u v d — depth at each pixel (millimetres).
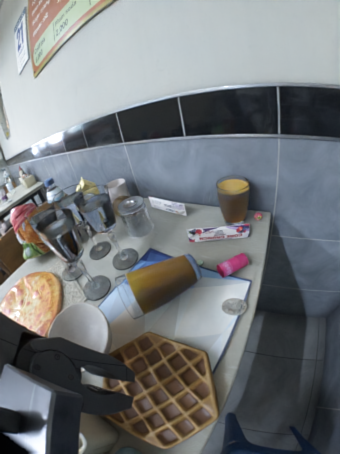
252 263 344
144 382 147
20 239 349
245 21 271
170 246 425
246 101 366
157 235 467
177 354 188
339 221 408
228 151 448
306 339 600
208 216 511
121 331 233
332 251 463
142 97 467
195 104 416
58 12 355
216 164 481
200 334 226
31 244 362
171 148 512
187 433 79
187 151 496
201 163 498
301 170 393
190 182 548
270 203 475
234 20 278
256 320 778
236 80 355
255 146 413
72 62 483
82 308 229
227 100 381
